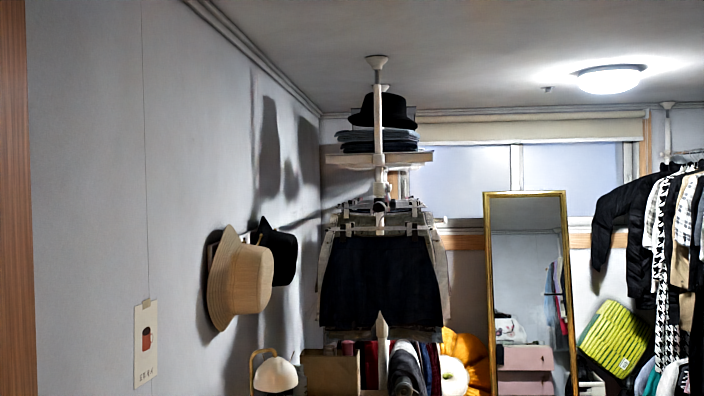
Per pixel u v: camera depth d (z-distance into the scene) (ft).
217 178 5.018
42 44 2.532
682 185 9.374
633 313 11.676
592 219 11.205
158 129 3.771
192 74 4.437
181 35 4.219
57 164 2.628
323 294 6.290
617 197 11.066
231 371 5.330
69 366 2.693
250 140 6.210
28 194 2.108
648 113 11.325
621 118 11.499
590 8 5.021
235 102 5.642
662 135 11.556
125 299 3.265
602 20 5.412
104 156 3.058
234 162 5.566
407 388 5.690
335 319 6.271
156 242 3.705
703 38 6.202
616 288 11.689
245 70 6.054
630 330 11.377
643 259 10.702
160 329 3.742
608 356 11.297
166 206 3.880
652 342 11.662
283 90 8.162
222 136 5.189
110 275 3.098
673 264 9.418
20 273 2.054
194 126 4.459
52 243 2.578
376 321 6.861
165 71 3.907
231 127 5.485
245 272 4.716
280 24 5.322
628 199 11.037
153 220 3.665
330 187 12.059
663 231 9.985
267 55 6.584
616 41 6.256
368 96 7.335
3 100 1.982
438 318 6.160
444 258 7.517
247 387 5.889
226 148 5.307
